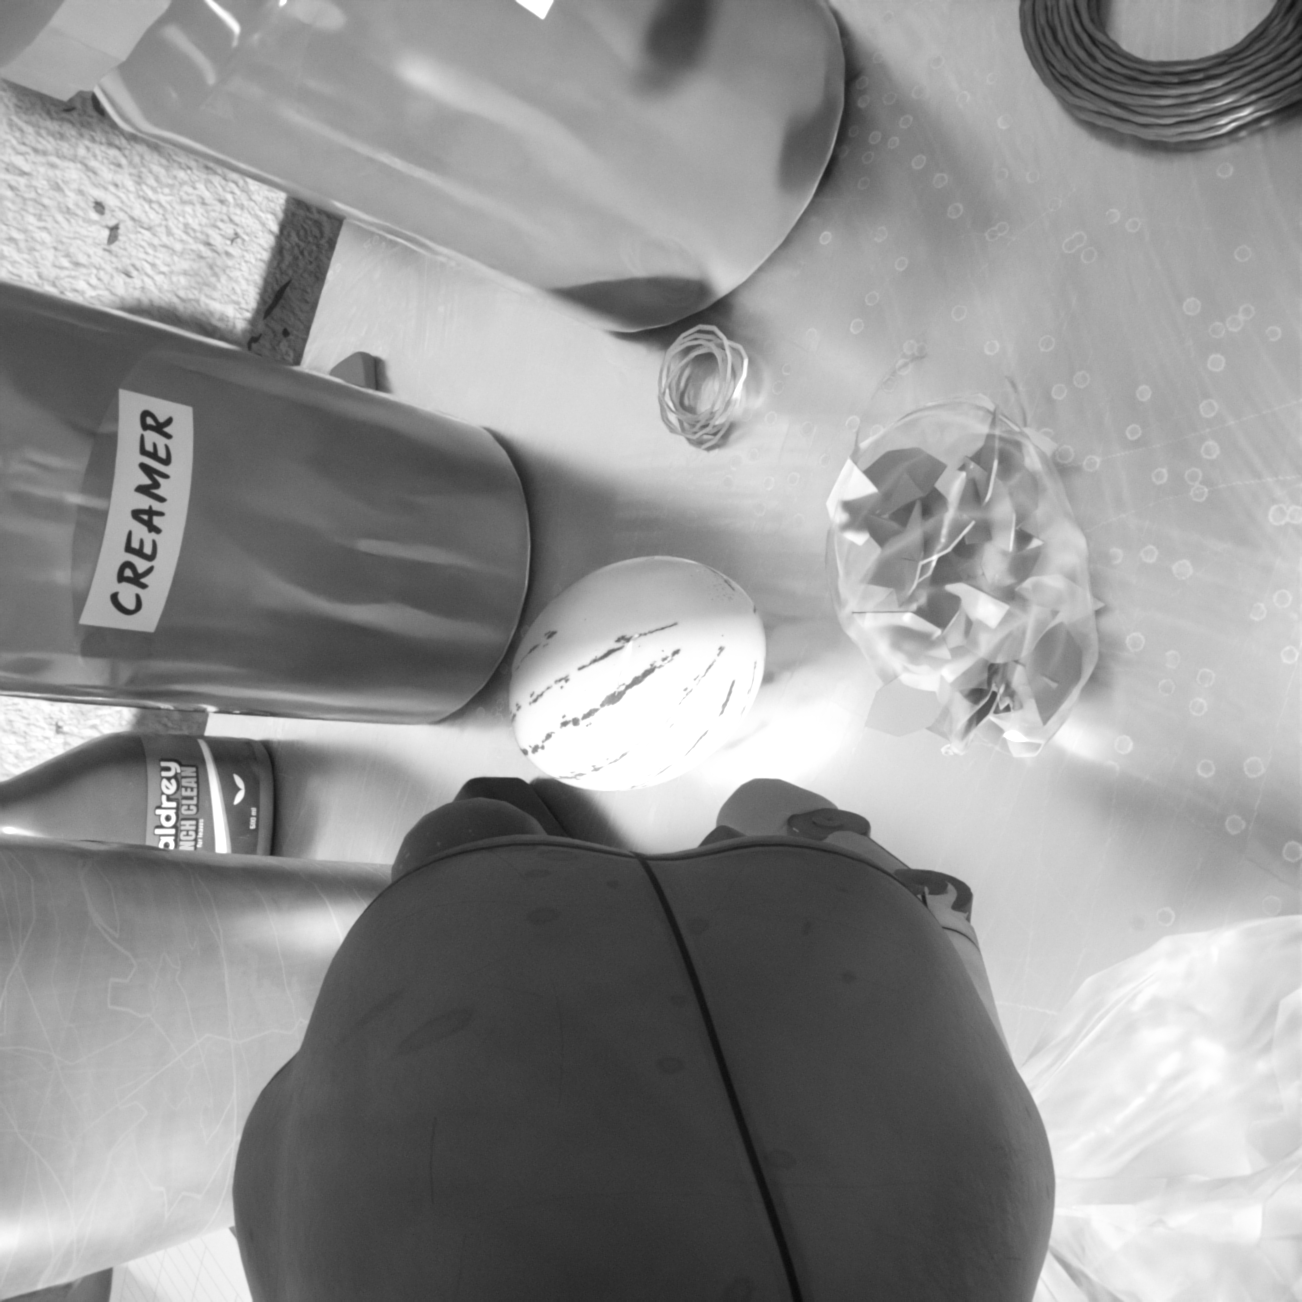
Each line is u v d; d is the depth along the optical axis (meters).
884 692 0.287
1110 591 0.295
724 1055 0.085
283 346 0.707
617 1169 0.075
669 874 0.103
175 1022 0.249
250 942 0.275
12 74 0.246
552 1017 0.086
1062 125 0.314
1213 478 0.278
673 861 0.106
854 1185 0.078
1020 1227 0.086
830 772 0.348
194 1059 0.251
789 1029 0.088
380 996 0.093
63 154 0.563
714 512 0.388
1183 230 0.288
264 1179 0.099
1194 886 0.271
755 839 0.108
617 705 0.321
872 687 0.341
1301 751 0.257
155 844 0.498
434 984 0.091
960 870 0.316
